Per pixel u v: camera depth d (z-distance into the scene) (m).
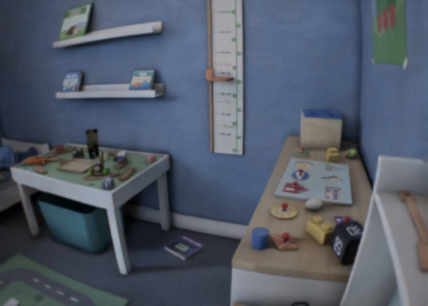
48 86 1.856
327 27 1.168
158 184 1.634
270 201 0.741
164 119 1.590
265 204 0.727
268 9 1.239
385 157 0.354
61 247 1.490
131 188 1.296
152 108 1.598
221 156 1.532
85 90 1.722
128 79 1.602
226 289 1.227
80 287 1.187
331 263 0.484
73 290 1.160
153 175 1.476
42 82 1.871
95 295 1.148
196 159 1.588
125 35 1.441
